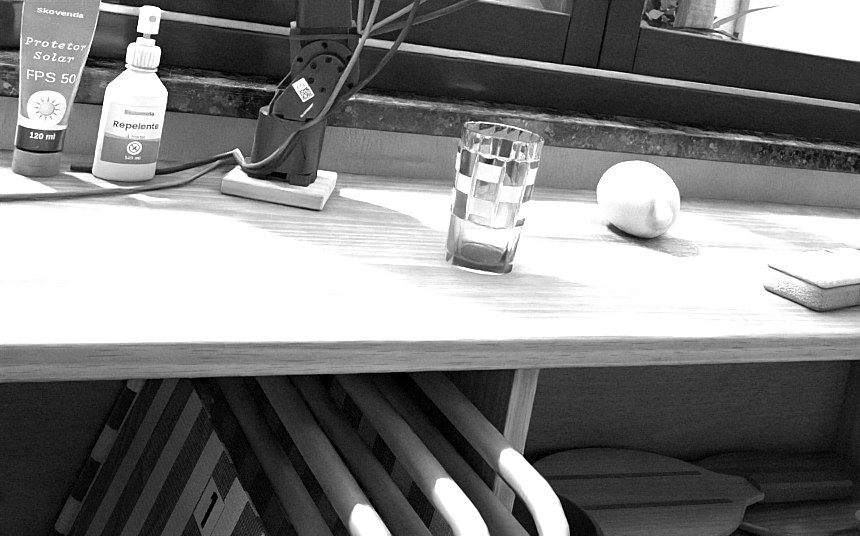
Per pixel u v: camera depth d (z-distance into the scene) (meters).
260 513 0.812
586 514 0.933
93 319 0.602
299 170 0.923
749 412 1.368
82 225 0.757
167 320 0.620
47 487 0.971
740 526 1.172
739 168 1.342
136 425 0.931
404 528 0.686
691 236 1.073
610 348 0.738
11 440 0.950
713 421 1.341
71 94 0.862
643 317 0.790
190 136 1.016
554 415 1.225
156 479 0.851
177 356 0.596
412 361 0.667
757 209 1.273
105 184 0.867
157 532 0.808
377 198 0.987
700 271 0.947
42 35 0.851
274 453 0.761
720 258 1.007
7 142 0.942
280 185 0.912
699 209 1.210
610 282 0.862
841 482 1.276
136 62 0.881
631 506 1.118
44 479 0.968
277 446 0.771
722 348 0.786
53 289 0.633
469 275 0.811
